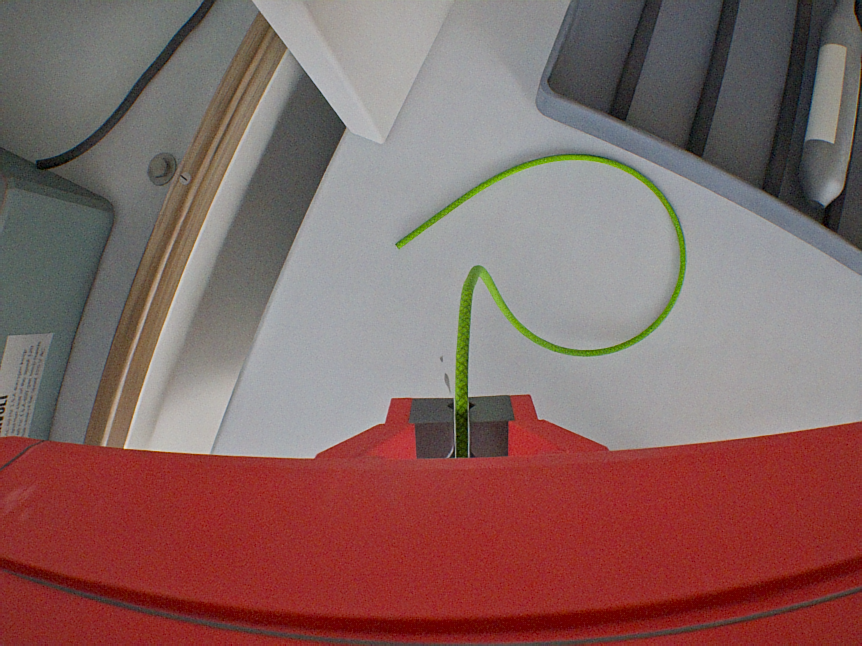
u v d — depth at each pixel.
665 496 0.073
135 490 0.079
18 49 0.283
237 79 0.250
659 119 0.252
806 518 0.062
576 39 0.255
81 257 0.254
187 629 0.055
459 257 0.265
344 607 0.057
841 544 0.055
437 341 0.266
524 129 0.262
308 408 0.272
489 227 0.264
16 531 0.065
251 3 0.266
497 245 0.263
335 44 0.163
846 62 0.217
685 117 0.250
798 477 0.071
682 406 0.255
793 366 0.249
